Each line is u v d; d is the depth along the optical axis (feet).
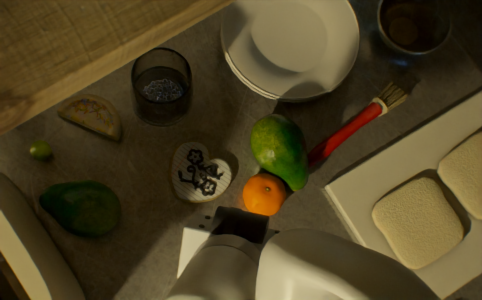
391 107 3.015
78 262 2.724
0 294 2.286
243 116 2.970
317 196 2.923
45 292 2.088
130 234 2.778
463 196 2.918
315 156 2.897
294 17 3.067
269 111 2.992
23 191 2.765
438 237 2.857
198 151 2.856
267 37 3.024
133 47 1.346
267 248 1.569
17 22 1.301
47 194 2.643
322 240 1.539
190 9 1.358
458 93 3.136
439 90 3.127
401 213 2.862
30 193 2.767
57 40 1.303
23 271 2.094
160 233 2.795
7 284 2.297
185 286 1.609
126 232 2.778
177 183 2.819
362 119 2.973
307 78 2.963
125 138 2.875
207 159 2.863
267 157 2.718
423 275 2.845
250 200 2.743
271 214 2.791
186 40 3.023
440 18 3.086
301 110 3.013
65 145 2.834
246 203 2.772
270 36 3.028
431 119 3.085
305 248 1.502
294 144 2.712
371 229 2.864
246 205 2.783
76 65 1.295
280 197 2.750
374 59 3.123
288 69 2.999
